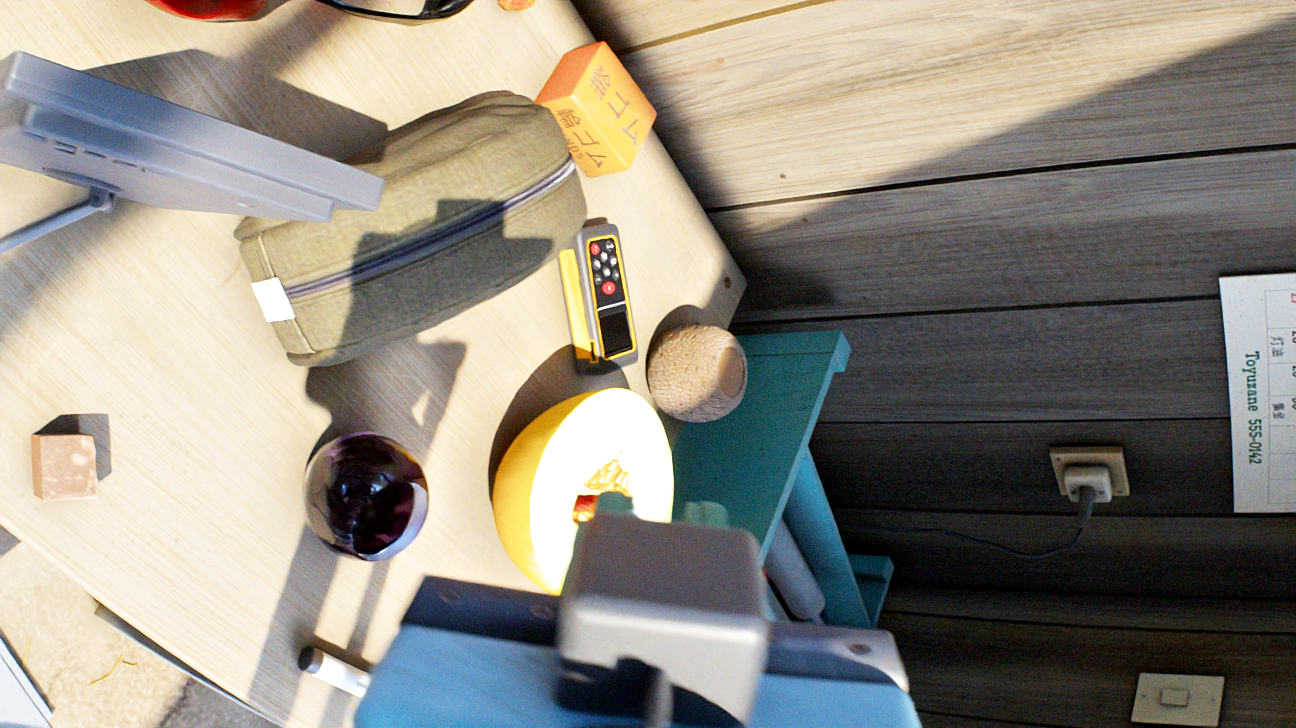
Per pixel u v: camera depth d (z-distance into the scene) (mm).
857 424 1113
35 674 1060
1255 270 691
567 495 629
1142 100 631
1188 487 936
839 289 944
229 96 529
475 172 510
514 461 632
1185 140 637
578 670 141
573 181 582
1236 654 1014
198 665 496
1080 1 594
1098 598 1188
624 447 677
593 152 755
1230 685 992
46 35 432
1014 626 1233
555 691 144
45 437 415
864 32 699
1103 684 1099
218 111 523
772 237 926
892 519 1246
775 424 881
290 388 561
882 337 972
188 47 505
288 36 562
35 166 383
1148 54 599
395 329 516
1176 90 609
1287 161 601
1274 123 585
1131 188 695
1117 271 767
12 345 421
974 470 1080
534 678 152
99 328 462
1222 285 713
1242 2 529
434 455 650
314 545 568
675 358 802
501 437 701
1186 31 569
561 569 621
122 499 468
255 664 527
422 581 179
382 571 609
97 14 456
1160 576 1094
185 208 439
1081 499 952
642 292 839
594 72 729
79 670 1114
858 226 866
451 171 504
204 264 516
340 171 341
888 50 703
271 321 537
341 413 591
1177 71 597
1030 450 1014
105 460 462
